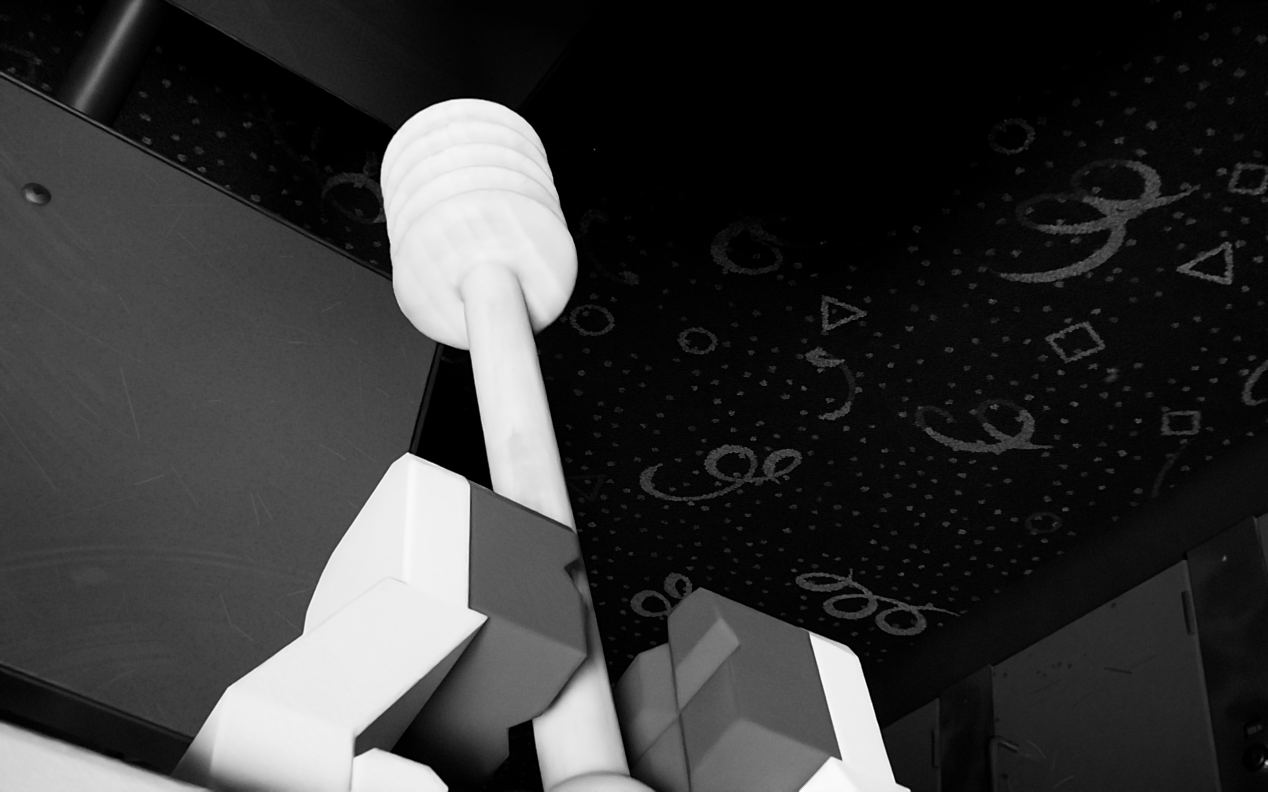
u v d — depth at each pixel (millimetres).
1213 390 1641
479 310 163
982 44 1353
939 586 1948
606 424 1781
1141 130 1404
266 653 657
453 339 176
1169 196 1456
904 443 1753
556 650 110
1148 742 1578
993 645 1904
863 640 2053
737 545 1926
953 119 1416
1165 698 1585
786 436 1765
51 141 730
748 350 1667
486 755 115
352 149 1514
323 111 1482
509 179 174
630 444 1803
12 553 616
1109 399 1667
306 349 752
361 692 93
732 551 1937
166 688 623
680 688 127
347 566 120
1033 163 1444
